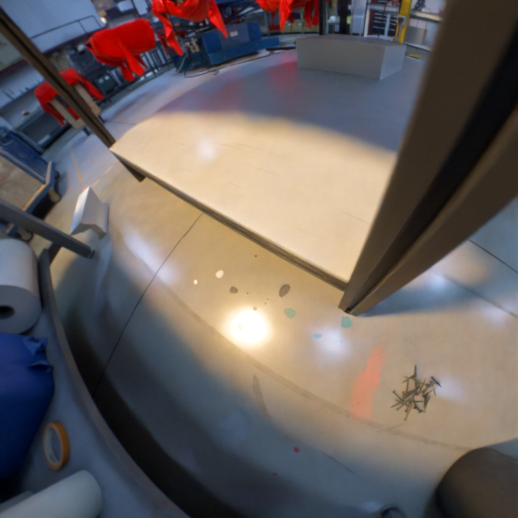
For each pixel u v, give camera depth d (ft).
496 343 1.271
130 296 1.375
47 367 0.447
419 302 1.441
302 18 10.061
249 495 0.755
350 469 0.906
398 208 0.279
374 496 0.784
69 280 1.371
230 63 5.378
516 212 1.909
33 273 0.625
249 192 0.880
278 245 0.783
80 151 3.312
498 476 0.518
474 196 0.186
